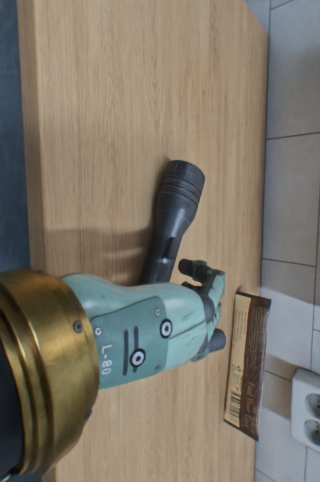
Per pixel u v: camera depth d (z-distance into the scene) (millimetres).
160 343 133
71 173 212
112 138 241
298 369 519
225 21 382
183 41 311
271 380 563
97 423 248
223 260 423
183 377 355
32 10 185
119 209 252
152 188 285
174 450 349
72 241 216
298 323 519
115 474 269
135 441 289
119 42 240
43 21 188
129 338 124
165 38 287
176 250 262
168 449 338
